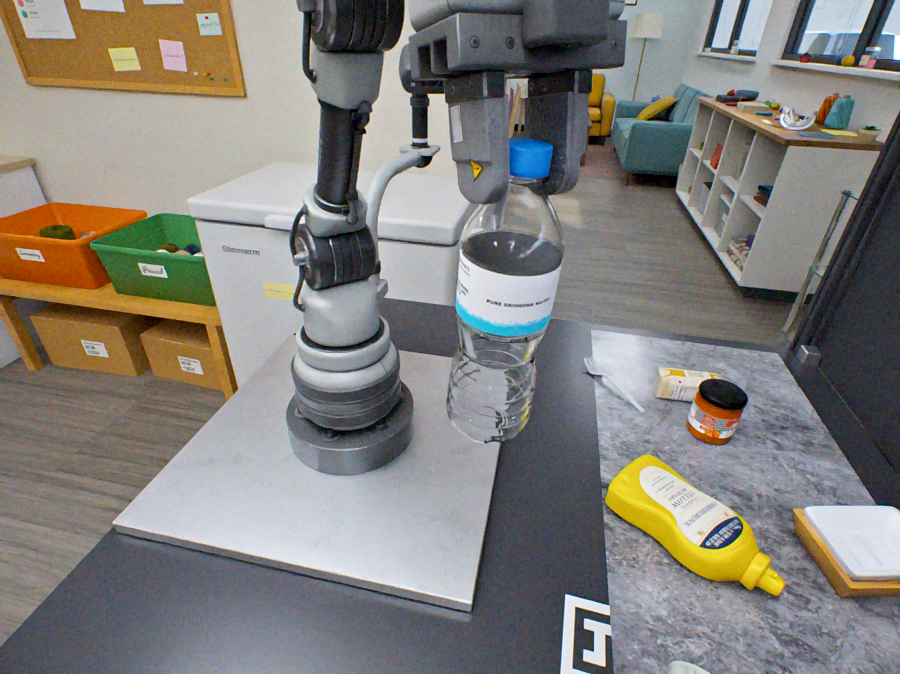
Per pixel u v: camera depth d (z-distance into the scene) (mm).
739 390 713
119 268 1702
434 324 1007
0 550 1334
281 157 1807
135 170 1965
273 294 1412
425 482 628
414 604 513
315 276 531
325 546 546
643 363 905
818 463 701
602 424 759
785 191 2472
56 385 1945
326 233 518
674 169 4653
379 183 734
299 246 547
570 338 976
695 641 488
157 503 589
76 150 1975
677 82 6728
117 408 1839
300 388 606
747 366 906
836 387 852
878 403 746
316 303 557
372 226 737
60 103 1883
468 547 550
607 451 709
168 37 1661
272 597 515
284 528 565
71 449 1657
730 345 970
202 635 481
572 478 666
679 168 4477
